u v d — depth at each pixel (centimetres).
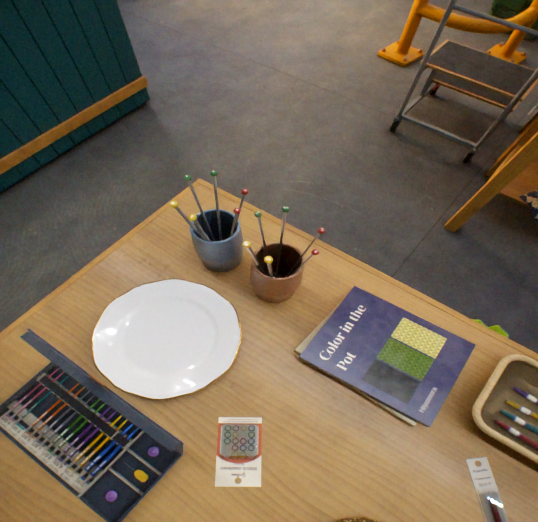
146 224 82.7
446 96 238.8
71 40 167.0
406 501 58.4
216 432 62.8
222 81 241.3
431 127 204.9
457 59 178.7
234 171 204.2
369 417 64.4
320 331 67.7
